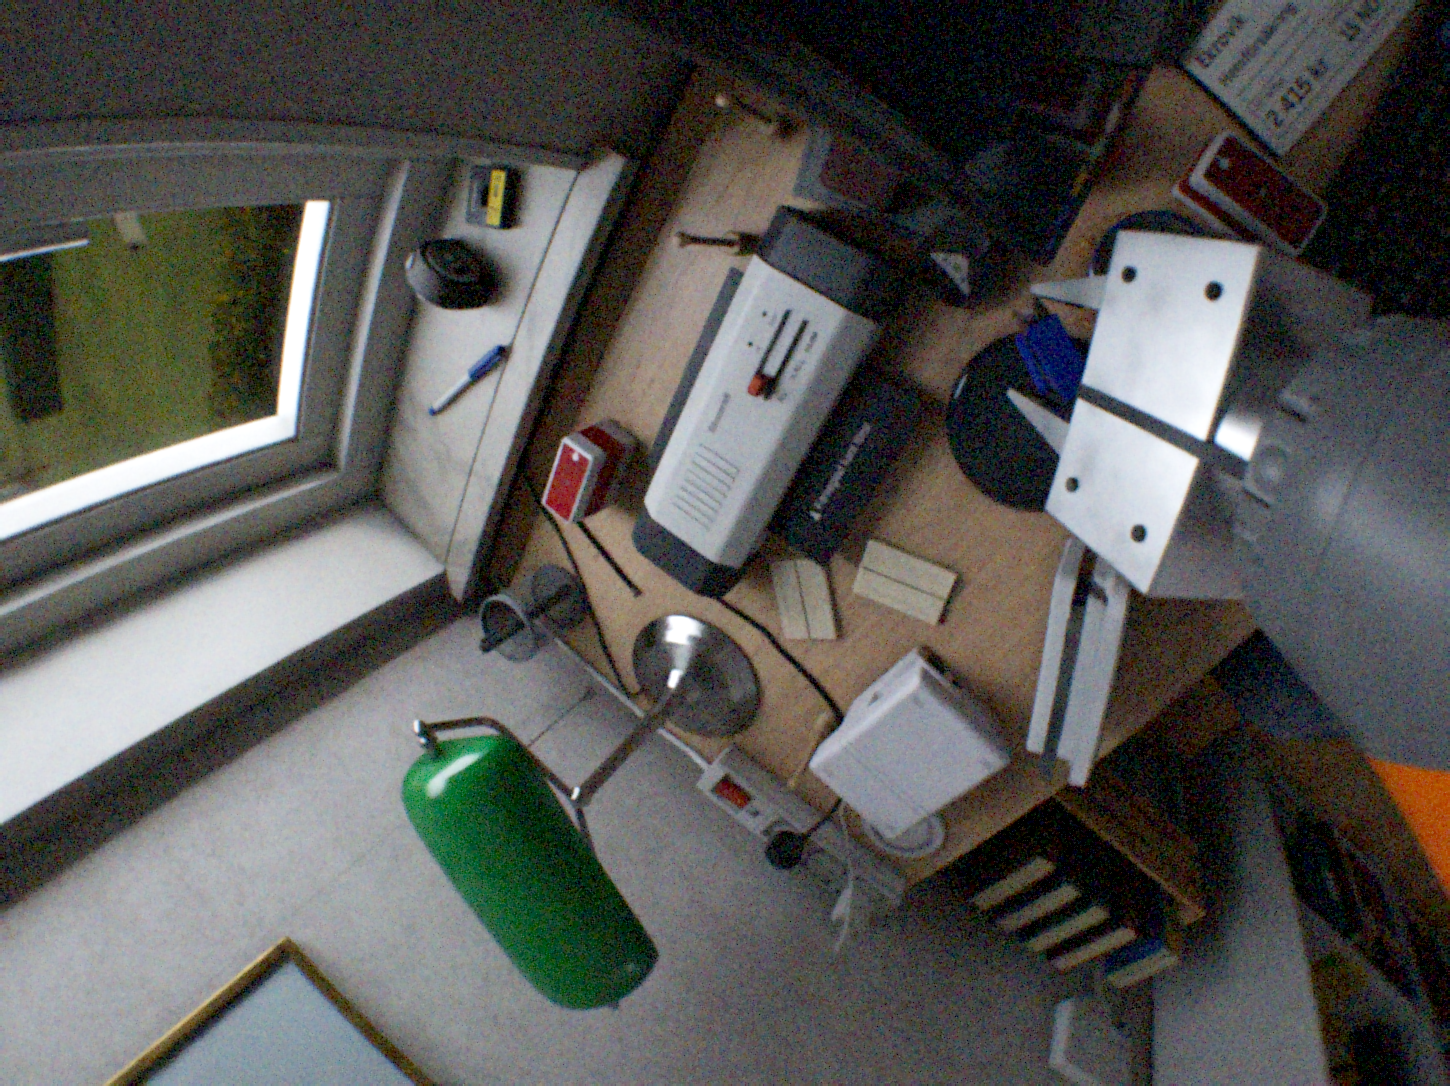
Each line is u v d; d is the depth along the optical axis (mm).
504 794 396
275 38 230
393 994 454
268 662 560
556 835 412
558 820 417
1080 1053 654
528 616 679
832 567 596
